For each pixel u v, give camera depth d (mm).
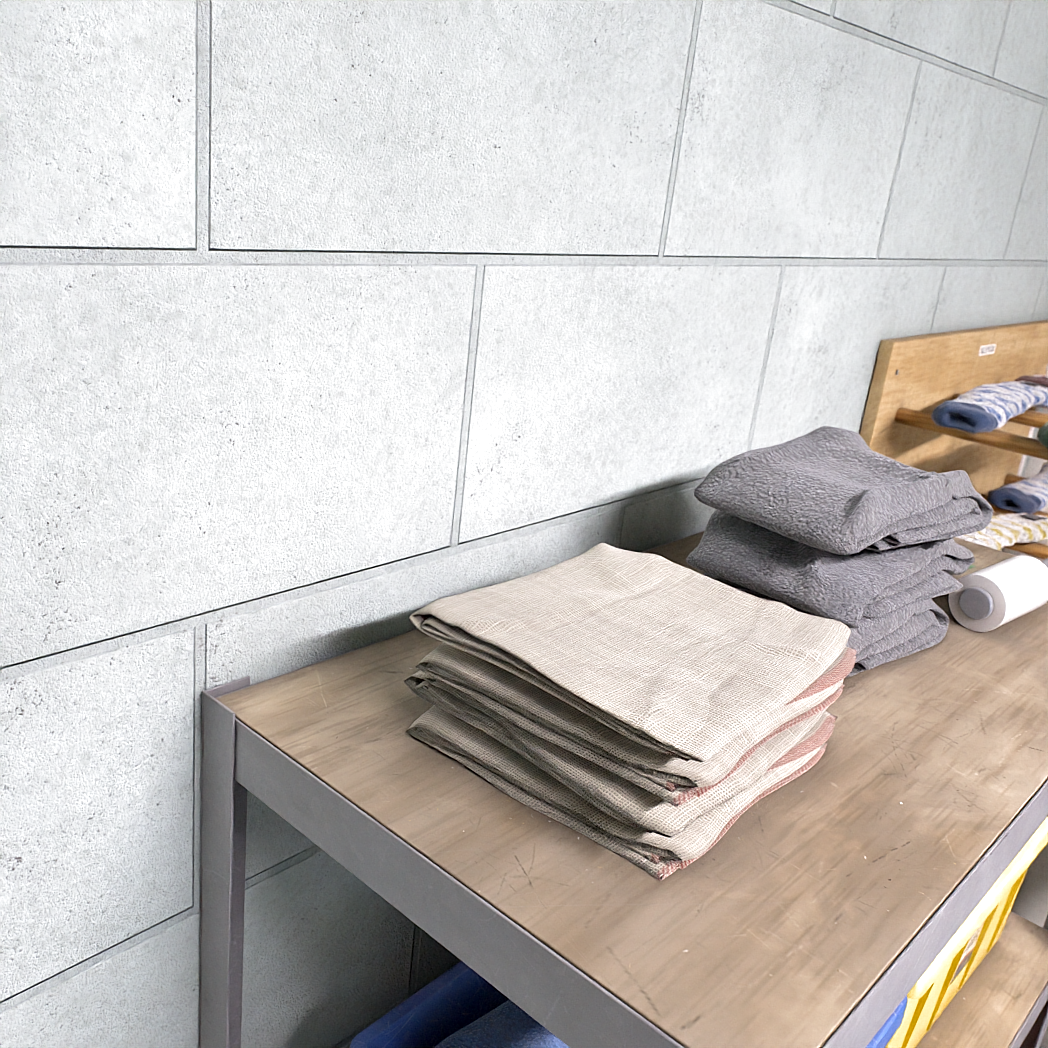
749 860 572
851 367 1264
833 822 615
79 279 531
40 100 492
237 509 649
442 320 730
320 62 596
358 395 694
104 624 604
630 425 946
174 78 536
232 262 593
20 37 478
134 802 659
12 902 615
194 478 619
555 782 607
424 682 659
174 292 573
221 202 577
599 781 570
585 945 496
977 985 1089
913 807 640
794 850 585
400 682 718
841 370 1246
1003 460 1800
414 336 715
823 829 607
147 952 706
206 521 634
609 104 791
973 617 912
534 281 789
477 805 593
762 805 624
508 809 592
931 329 1420
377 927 893
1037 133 1490
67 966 660
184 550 629
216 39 546
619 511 976
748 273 1018
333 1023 888
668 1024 456
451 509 799
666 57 824
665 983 478
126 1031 714
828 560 798
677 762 554
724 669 611
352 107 621
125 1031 713
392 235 674
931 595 830
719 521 847
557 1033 497
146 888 688
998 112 1360
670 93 842
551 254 794
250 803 735
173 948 723
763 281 1044
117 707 628
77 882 645
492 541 848
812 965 500
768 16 911
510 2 688
